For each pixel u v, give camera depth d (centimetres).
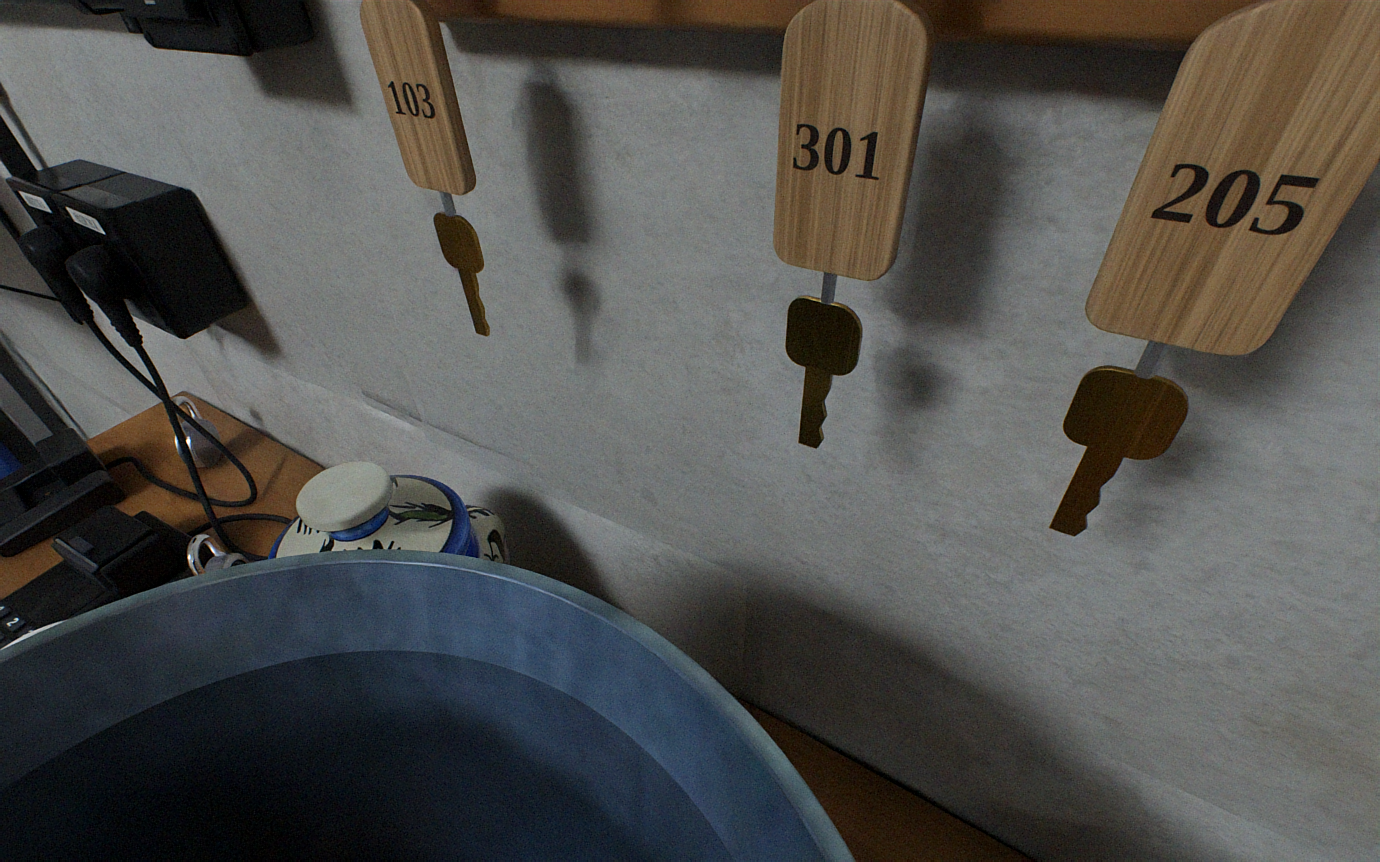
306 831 29.2
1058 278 19.1
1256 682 23.1
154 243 46.0
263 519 59.5
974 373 22.3
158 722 23.9
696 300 27.2
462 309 36.9
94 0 34.8
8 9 46.7
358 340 46.2
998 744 32.9
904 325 22.7
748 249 24.4
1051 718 29.9
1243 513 20.0
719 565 37.6
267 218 43.3
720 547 36.5
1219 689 24.0
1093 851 33.6
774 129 21.3
